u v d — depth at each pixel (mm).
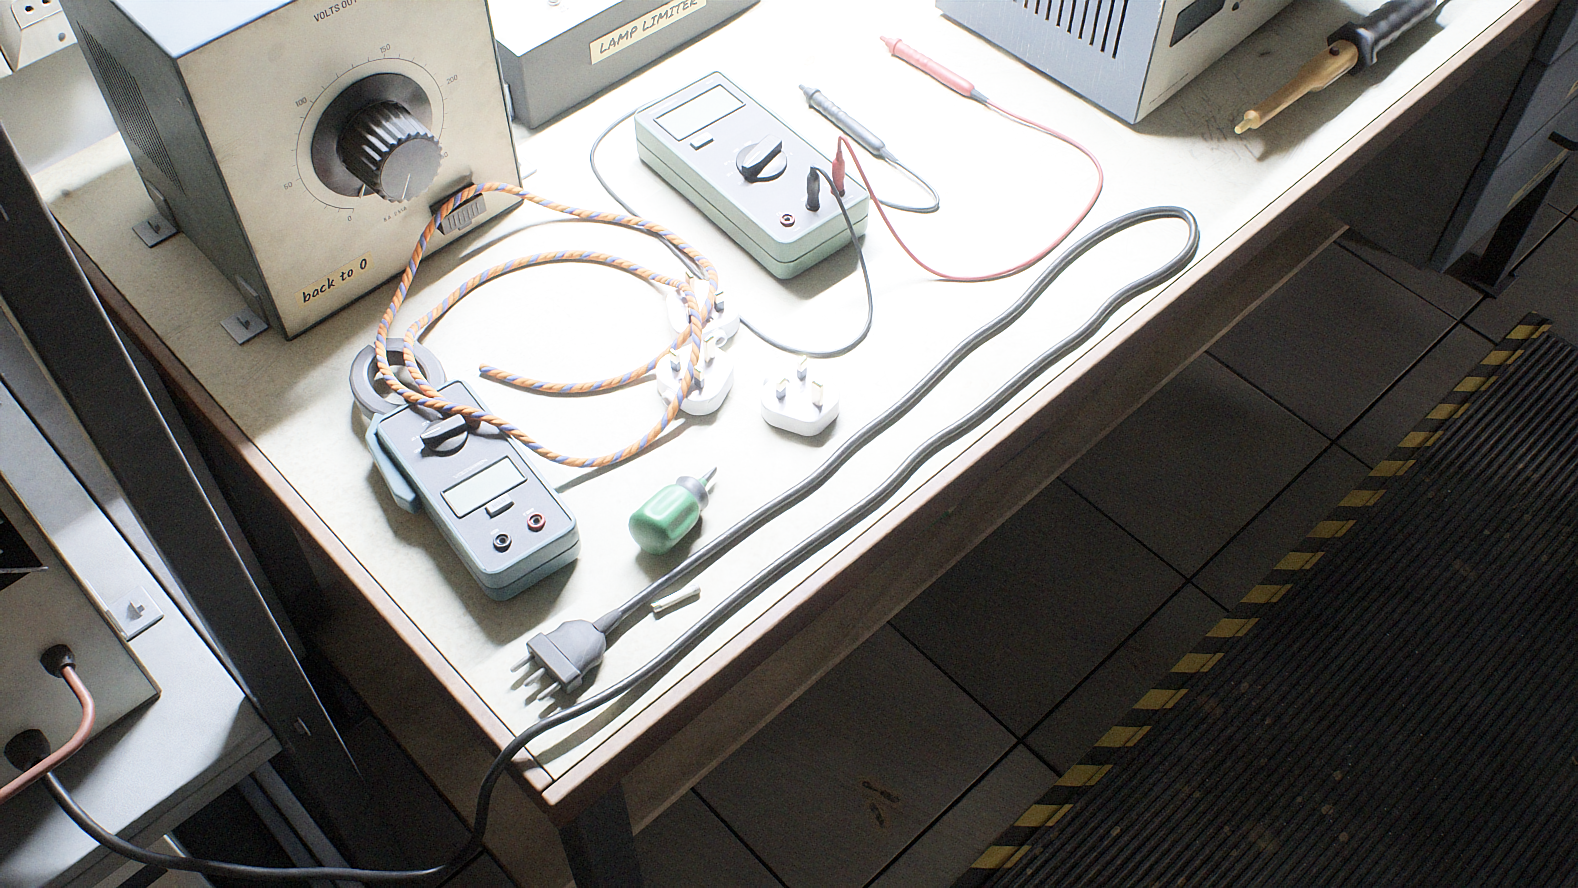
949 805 1756
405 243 1051
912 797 1760
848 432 985
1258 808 1749
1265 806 1752
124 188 1121
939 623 1903
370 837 994
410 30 937
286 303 1005
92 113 1147
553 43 1118
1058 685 1851
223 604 738
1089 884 1693
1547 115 1622
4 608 718
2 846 787
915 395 997
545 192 1120
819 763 1785
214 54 846
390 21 922
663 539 900
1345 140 1163
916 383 1010
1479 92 1559
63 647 759
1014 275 1072
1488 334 2209
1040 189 1126
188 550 695
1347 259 2300
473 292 1058
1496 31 1248
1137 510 2011
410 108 970
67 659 756
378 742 1797
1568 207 2375
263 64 874
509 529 893
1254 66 1216
